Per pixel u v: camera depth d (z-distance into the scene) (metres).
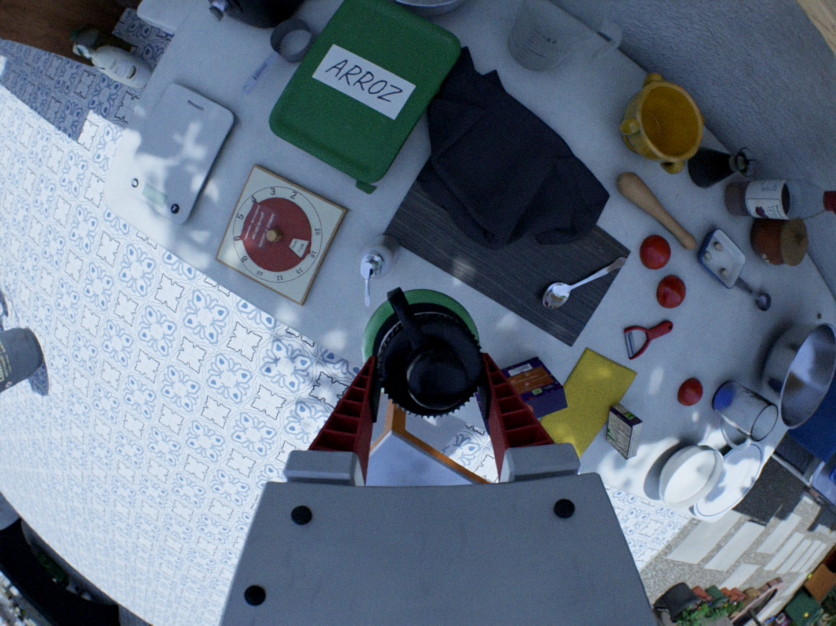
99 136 1.185
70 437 1.485
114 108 1.165
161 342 1.382
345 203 0.581
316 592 0.071
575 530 0.085
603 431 0.684
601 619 0.061
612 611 0.062
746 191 0.529
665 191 0.590
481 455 1.524
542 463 0.112
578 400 0.663
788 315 0.652
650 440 0.696
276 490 0.099
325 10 0.512
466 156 0.562
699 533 1.747
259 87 0.536
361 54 0.437
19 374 1.175
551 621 0.063
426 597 0.071
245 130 0.550
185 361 1.402
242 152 0.557
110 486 1.553
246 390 1.434
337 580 0.075
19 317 1.331
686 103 0.477
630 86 0.550
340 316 0.619
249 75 0.530
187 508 1.573
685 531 1.735
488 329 0.631
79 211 1.247
